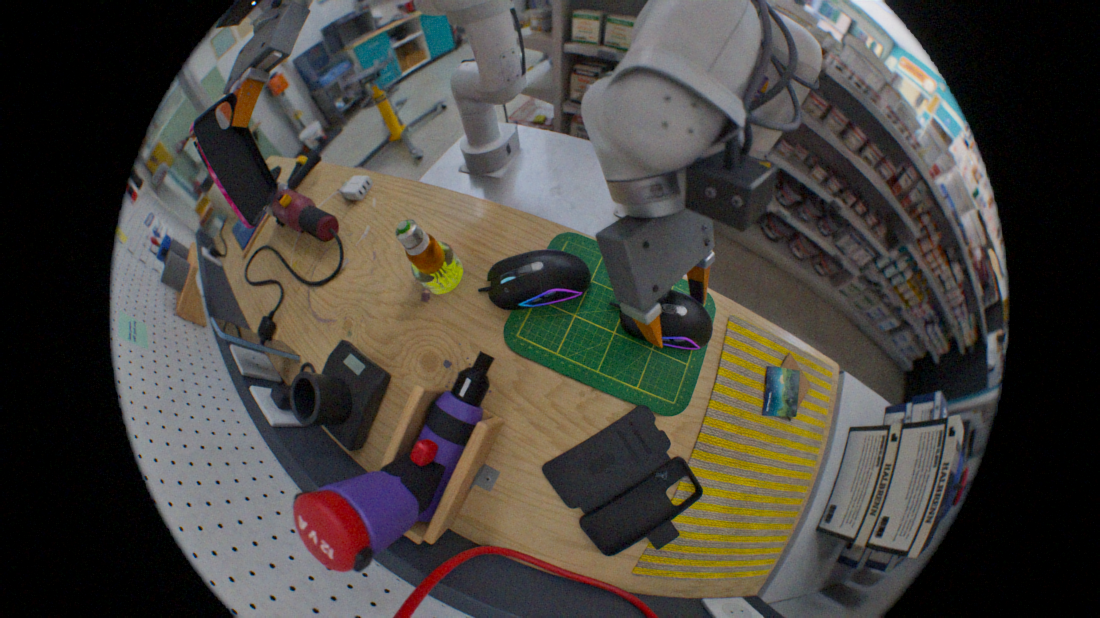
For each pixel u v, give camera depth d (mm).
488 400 289
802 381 280
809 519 208
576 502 247
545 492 255
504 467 264
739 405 280
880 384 1064
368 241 360
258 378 220
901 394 998
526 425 280
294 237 374
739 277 1336
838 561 144
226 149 84
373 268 343
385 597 99
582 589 194
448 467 212
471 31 220
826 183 741
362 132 1889
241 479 90
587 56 1020
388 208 381
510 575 188
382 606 87
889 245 786
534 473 262
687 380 292
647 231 198
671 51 86
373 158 1703
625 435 272
